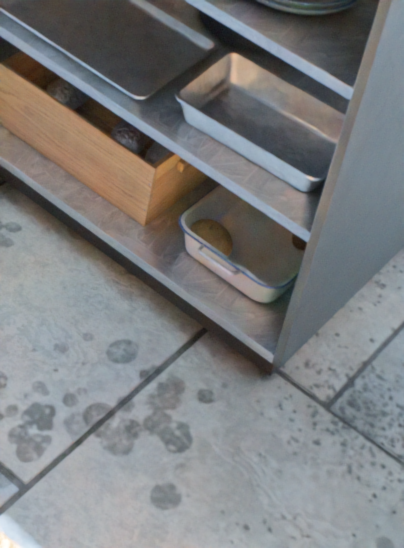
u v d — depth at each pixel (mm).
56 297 2473
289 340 2228
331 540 2153
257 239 2475
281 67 2425
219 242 2355
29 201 2660
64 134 2500
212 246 2350
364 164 2068
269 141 2255
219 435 2283
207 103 2311
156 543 2103
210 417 2310
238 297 2356
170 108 2288
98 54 2375
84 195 2502
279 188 2168
